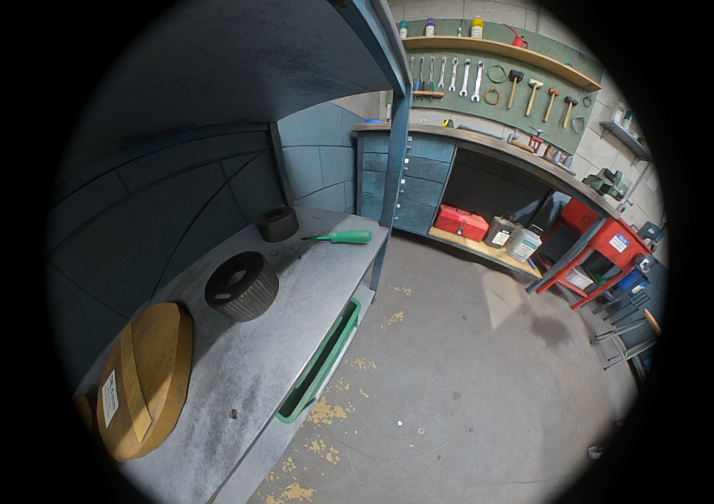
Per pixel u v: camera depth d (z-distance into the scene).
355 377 0.446
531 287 0.618
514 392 0.257
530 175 0.496
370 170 0.818
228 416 0.069
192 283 0.207
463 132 0.398
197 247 0.266
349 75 0.119
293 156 0.459
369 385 0.421
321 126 0.497
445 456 0.171
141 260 0.125
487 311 0.611
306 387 0.322
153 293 0.155
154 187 0.119
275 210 0.341
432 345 0.524
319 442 0.252
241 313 0.147
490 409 0.250
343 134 0.656
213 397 0.078
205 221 0.269
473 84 0.383
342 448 0.239
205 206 0.250
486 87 0.347
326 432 0.282
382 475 0.157
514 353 0.390
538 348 0.350
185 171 0.172
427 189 0.721
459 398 0.327
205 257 0.279
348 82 0.139
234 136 0.239
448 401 0.330
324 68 0.097
